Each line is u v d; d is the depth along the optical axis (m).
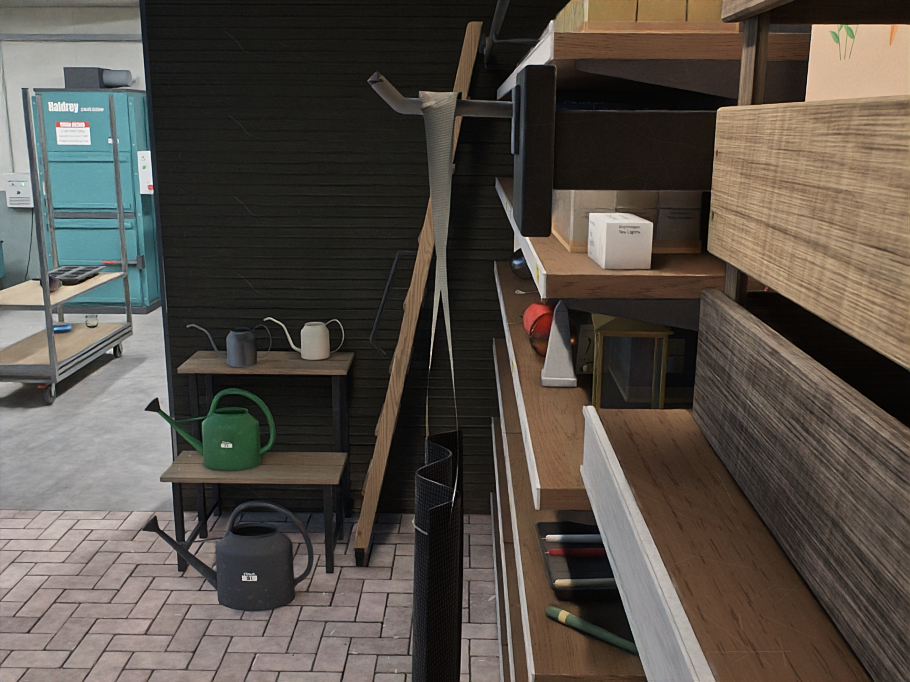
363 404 4.096
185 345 4.044
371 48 3.729
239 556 3.329
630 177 0.463
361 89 3.768
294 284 3.970
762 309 0.446
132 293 8.503
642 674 1.547
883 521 0.244
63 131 8.178
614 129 0.457
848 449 0.268
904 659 0.231
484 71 3.743
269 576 3.358
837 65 1.144
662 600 0.299
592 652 1.611
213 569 3.692
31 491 4.456
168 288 3.983
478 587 3.560
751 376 0.366
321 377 4.069
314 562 3.756
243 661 3.065
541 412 1.848
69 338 6.466
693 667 0.263
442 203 0.447
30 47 8.547
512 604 2.467
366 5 3.689
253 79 3.771
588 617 1.725
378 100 3.778
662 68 1.302
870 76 1.050
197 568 3.421
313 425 4.124
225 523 4.118
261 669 3.020
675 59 1.305
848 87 1.110
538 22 3.694
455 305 3.980
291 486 4.197
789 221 0.325
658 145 0.459
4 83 8.630
